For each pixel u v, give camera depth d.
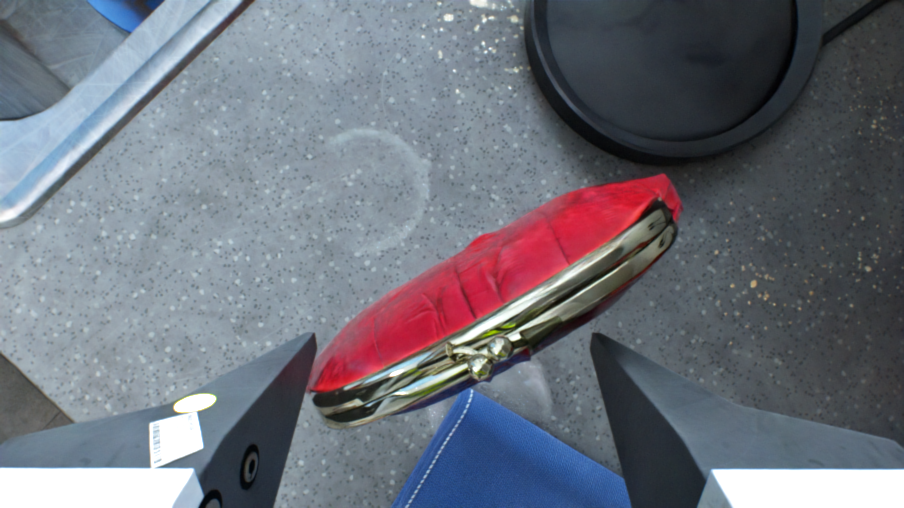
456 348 0.091
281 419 0.107
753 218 0.294
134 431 0.082
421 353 0.096
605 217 0.110
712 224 0.293
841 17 0.304
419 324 0.106
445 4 0.293
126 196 0.278
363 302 0.281
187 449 0.077
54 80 0.434
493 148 0.289
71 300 0.274
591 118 0.271
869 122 0.301
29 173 0.274
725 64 0.281
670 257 0.291
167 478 0.070
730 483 0.070
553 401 0.283
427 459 0.270
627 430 0.106
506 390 0.282
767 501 0.067
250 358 0.276
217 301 0.277
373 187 0.285
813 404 0.290
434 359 0.091
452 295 0.107
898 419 0.292
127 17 0.427
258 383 0.100
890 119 0.302
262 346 0.277
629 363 0.112
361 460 0.276
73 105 0.277
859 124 0.301
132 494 0.067
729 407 0.091
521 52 0.293
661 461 0.088
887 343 0.294
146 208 0.278
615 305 0.288
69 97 0.277
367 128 0.286
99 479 0.070
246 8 0.287
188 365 0.275
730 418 0.087
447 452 0.270
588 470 0.272
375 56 0.289
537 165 0.290
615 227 0.105
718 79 0.280
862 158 0.300
